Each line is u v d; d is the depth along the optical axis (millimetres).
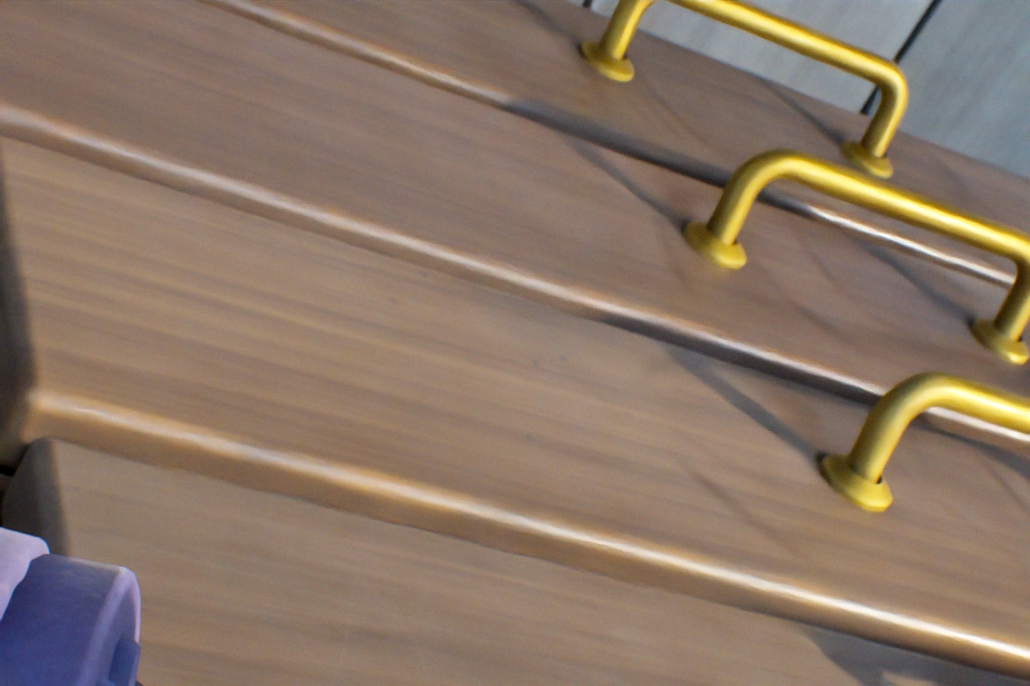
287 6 652
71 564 79
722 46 931
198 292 496
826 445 592
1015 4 956
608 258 620
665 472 535
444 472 485
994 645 551
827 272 693
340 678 409
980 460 634
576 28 761
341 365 501
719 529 526
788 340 636
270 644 407
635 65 761
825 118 816
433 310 544
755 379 604
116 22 586
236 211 535
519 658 443
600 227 635
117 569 80
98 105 544
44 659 73
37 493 415
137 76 567
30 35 556
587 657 455
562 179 650
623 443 537
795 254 692
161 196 523
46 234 484
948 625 545
